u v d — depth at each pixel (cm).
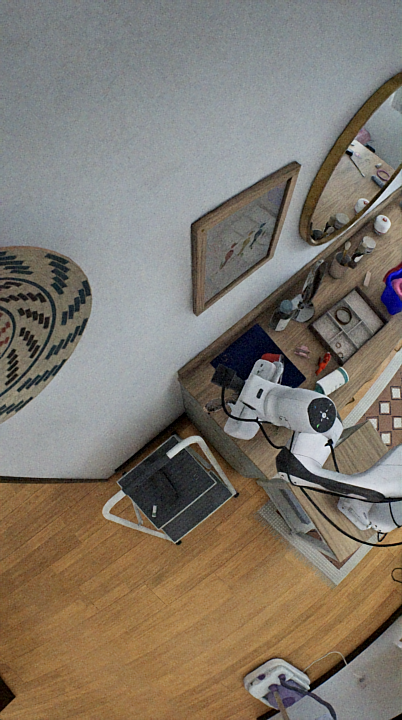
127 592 172.7
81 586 172.9
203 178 49.6
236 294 103.5
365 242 140.0
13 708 133.3
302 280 139.6
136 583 174.6
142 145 36.4
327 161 70.4
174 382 131.3
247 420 82.0
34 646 156.6
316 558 177.6
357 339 131.5
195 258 65.5
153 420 156.8
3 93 20.0
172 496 141.5
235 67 33.5
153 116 33.6
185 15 23.1
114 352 75.7
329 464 123.5
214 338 123.6
